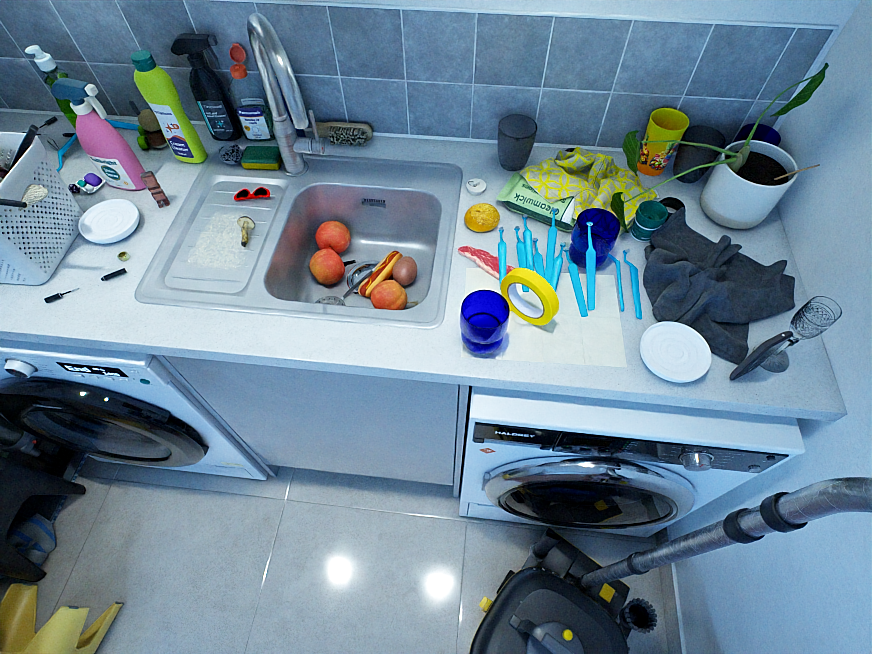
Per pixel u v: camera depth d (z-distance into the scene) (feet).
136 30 3.652
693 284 3.096
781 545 3.279
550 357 3.014
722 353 2.992
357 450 4.543
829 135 3.178
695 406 2.942
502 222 3.612
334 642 4.802
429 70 3.651
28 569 4.934
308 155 4.012
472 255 3.409
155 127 3.949
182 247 3.538
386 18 3.383
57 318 3.206
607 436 3.096
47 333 3.145
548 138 4.008
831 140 3.155
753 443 2.958
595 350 3.037
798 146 3.487
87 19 3.625
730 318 3.052
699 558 4.350
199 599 5.010
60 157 3.968
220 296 3.278
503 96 3.754
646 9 3.181
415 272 3.925
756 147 3.437
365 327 3.144
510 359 3.010
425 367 2.988
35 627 4.896
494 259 3.383
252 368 3.353
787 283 3.276
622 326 3.127
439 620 4.890
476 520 5.383
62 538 5.331
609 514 4.377
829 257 3.077
